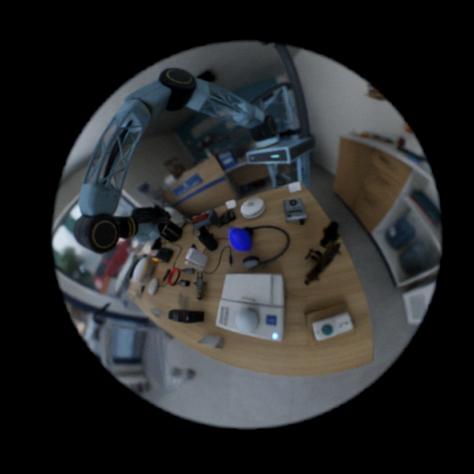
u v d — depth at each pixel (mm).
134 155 1281
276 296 174
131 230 172
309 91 813
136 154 1321
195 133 2375
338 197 1200
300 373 87
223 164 1552
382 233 602
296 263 229
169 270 397
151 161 1719
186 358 657
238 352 149
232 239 235
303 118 302
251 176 1990
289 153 363
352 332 90
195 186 1842
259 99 337
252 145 2465
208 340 168
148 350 751
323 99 720
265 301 173
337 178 1023
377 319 344
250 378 441
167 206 1985
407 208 327
